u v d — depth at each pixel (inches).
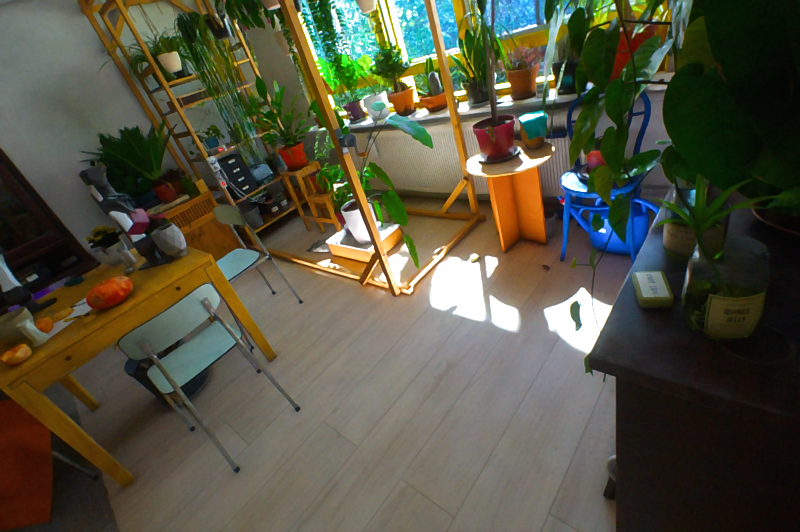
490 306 81.50
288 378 81.05
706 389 19.01
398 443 60.61
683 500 25.23
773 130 17.44
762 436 18.80
